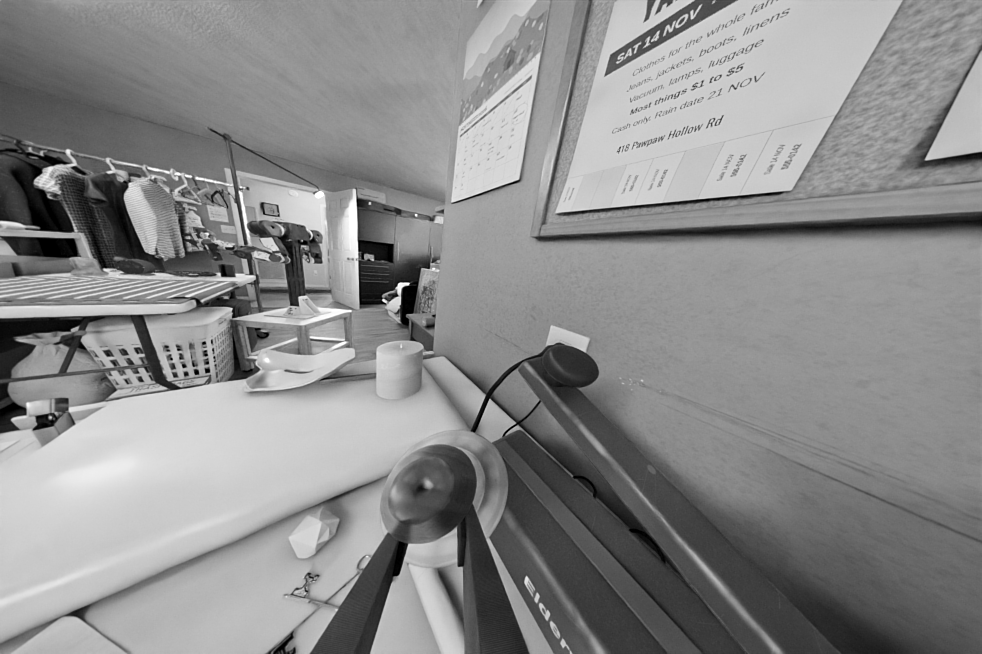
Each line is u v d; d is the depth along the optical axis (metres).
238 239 2.791
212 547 0.182
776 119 0.161
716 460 0.207
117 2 1.058
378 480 0.264
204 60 1.355
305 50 1.211
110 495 0.185
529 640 0.162
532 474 0.227
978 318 0.120
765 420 0.182
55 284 0.884
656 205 0.224
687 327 0.219
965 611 0.127
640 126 0.230
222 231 2.703
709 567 0.106
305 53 1.230
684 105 0.201
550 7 0.322
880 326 0.142
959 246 0.123
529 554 0.167
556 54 0.319
